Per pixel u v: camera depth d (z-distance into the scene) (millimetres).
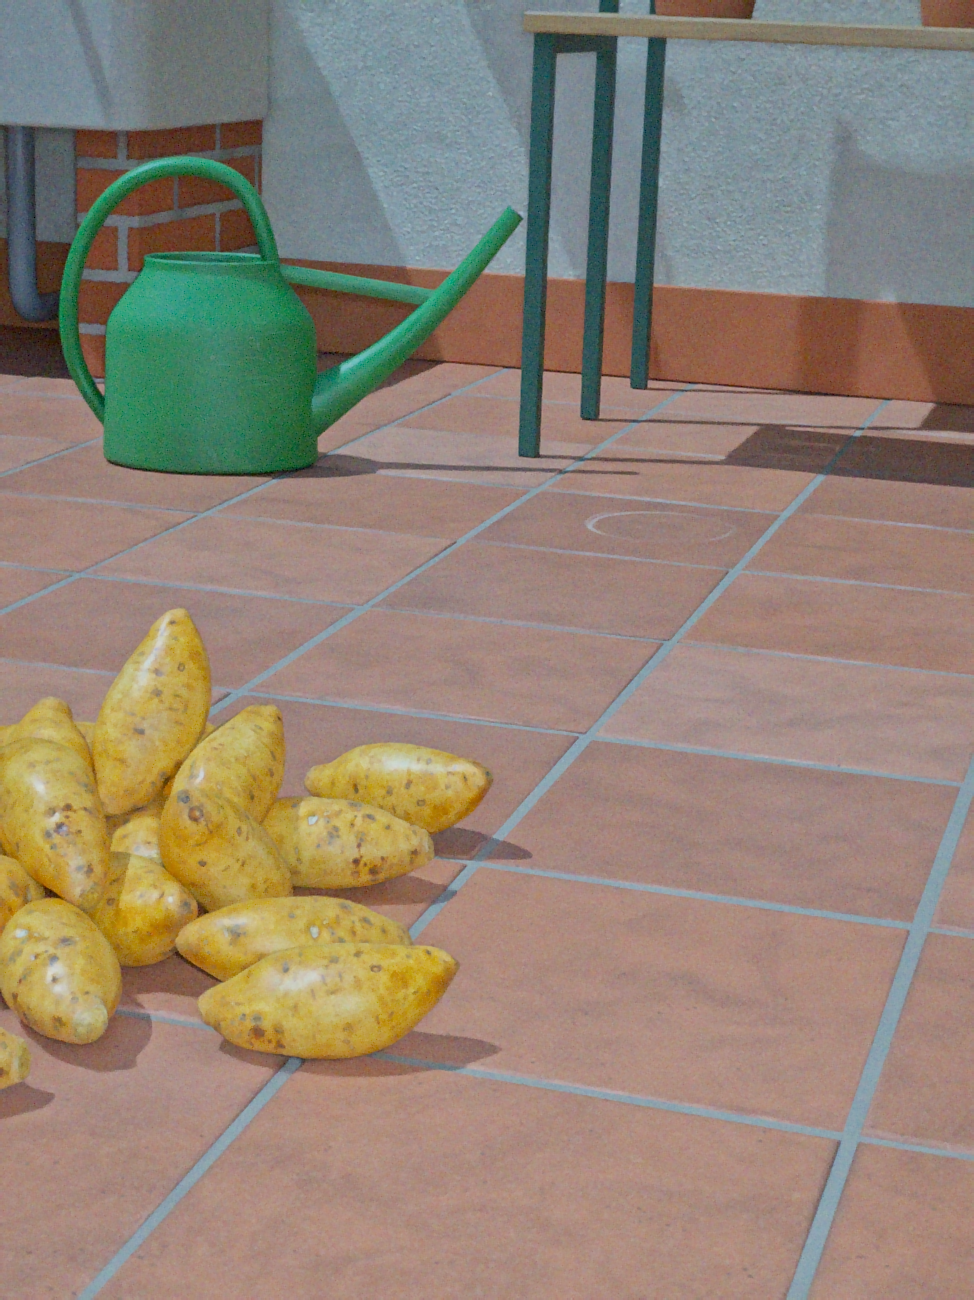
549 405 2718
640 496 2232
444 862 1271
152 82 2624
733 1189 931
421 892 1228
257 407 2243
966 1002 1115
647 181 2778
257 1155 944
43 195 3118
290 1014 1009
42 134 3095
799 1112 1000
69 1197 906
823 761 1467
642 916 1208
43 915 1052
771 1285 862
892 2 2726
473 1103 995
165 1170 929
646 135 2764
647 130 2762
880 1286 863
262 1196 912
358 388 2291
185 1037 1048
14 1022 1057
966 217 2765
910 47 2173
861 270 2818
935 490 2314
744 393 2852
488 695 1577
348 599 1814
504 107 2898
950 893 1253
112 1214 894
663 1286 859
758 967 1149
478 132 2916
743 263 2859
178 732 1184
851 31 2185
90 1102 984
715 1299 851
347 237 3004
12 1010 1069
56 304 3000
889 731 1533
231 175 2232
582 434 2545
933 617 1824
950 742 1515
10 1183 915
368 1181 926
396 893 1225
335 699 1557
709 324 2884
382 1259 869
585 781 1415
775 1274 870
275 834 1204
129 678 1190
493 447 2446
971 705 1597
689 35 2231
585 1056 1046
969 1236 901
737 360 2885
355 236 3001
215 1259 865
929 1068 1043
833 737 1516
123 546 1958
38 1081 1001
